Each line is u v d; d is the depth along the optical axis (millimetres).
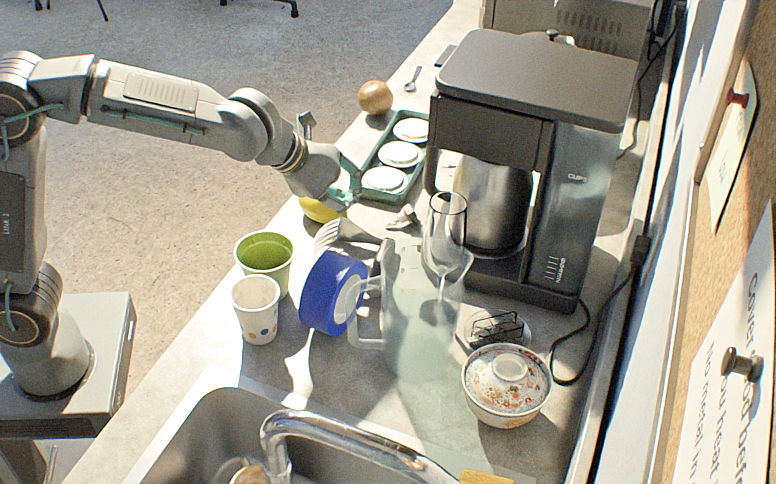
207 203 2762
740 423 210
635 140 1488
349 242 1230
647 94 1640
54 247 2557
